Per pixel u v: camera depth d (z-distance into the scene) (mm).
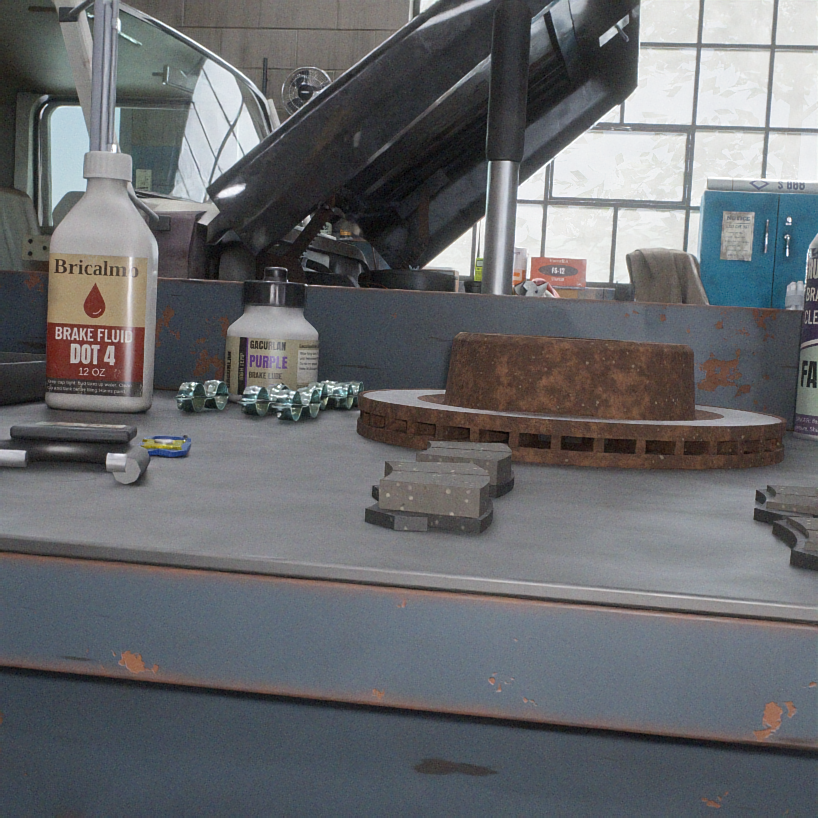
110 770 464
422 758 444
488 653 398
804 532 480
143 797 463
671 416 795
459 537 462
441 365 1102
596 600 390
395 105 2845
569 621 393
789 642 382
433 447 619
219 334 1133
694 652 387
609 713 393
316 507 514
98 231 880
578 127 4715
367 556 417
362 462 677
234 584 410
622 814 433
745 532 509
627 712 392
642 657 390
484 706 399
